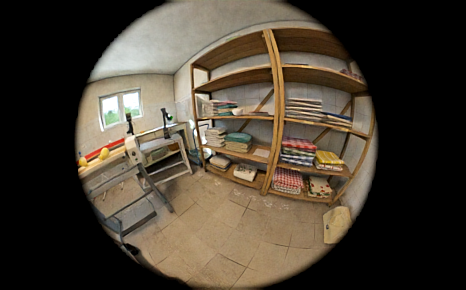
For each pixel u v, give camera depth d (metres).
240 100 1.065
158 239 0.286
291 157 0.640
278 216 0.573
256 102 0.958
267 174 0.768
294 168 0.584
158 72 1.302
